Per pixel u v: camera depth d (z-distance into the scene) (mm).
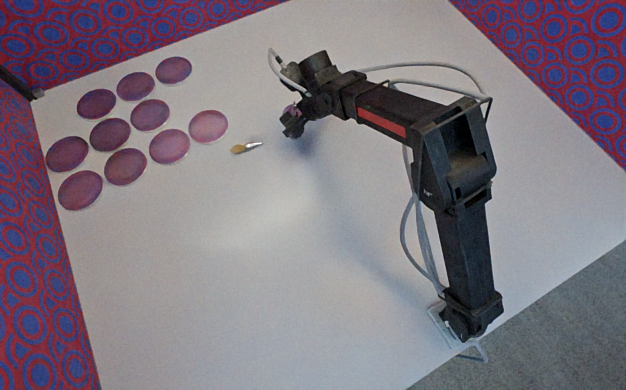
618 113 724
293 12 976
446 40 932
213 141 784
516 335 1356
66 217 717
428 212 724
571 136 804
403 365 604
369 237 701
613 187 750
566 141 799
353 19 965
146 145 791
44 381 481
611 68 698
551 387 1282
